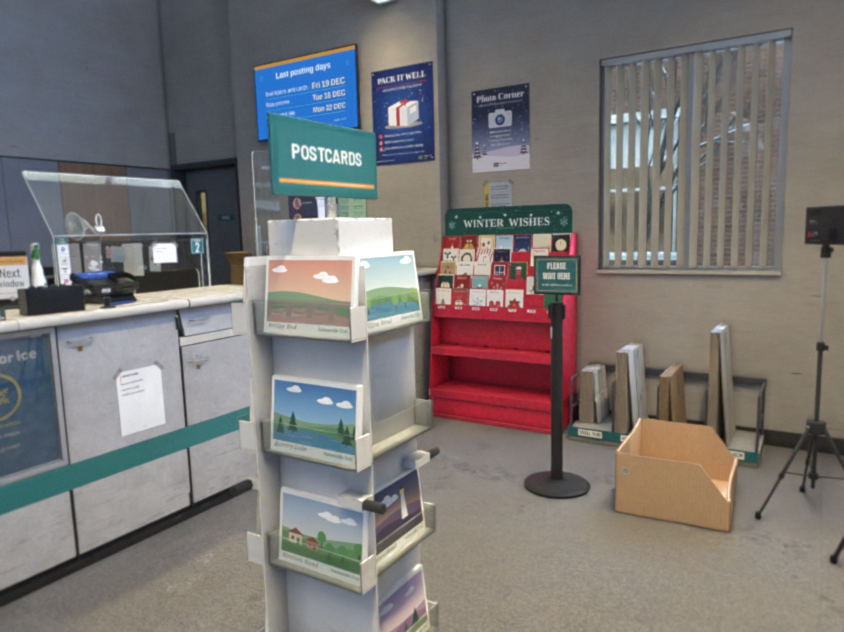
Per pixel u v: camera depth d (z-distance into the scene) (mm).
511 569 2561
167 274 3825
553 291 3245
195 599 2407
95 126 5816
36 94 5369
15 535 2381
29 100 5324
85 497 2605
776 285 3777
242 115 5695
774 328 3811
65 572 2590
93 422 2620
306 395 848
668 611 2256
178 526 3019
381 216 5039
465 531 2894
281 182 797
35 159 5473
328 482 863
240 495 3361
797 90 3601
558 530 2880
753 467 3553
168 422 2926
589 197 4295
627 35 4039
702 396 4075
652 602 2312
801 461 3631
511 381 4709
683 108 3950
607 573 2513
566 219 4295
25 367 2379
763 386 3730
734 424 3934
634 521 2948
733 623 2178
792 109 3625
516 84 4465
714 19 3773
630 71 4071
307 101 5183
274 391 878
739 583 2419
